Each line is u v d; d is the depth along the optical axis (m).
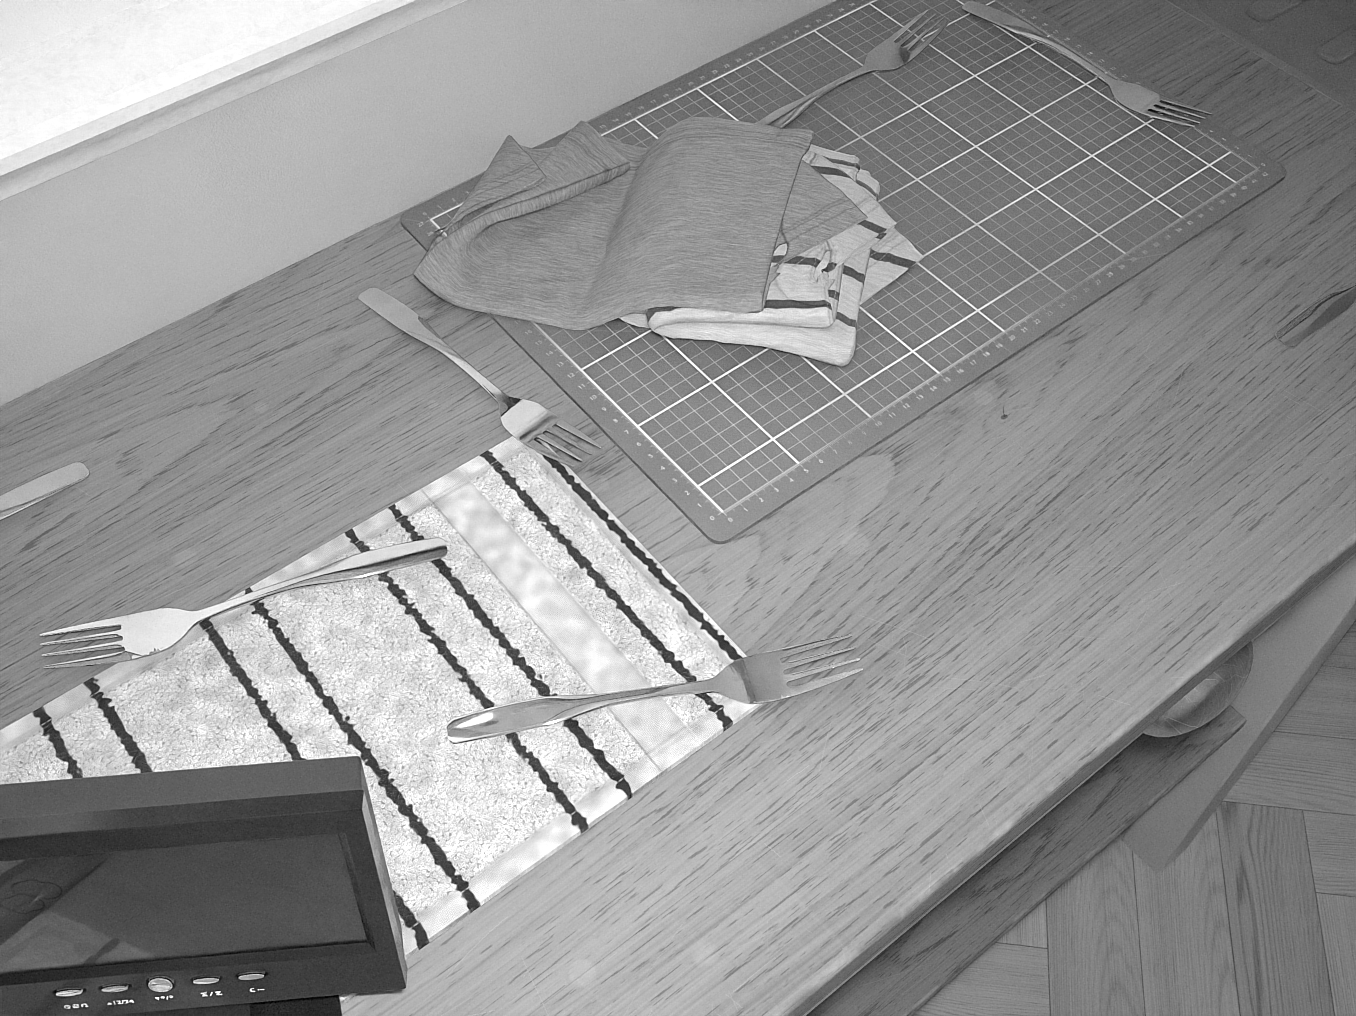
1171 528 0.699
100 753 0.618
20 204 0.680
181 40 0.664
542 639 0.654
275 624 0.658
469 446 0.728
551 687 0.639
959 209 0.833
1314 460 0.725
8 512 0.694
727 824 0.605
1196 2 1.091
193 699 0.635
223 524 0.698
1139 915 1.403
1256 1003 1.352
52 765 0.615
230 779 0.482
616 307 0.754
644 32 0.874
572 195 0.816
